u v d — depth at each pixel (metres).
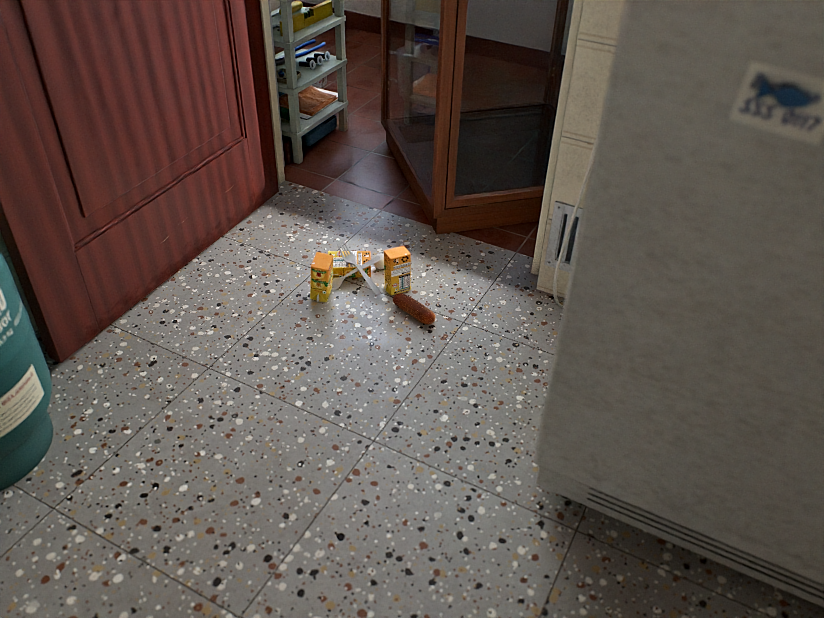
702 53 0.706
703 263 0.826
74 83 1.358
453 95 1.696
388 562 1.201
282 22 1.973
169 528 1.241
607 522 1.270
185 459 1.354
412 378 1.531
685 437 0.977
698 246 0.818
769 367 0.859
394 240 1.924
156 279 1.723
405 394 1.495
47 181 1.363
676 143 0.766
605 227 0.861
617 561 1.212
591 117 1.471
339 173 2.192
